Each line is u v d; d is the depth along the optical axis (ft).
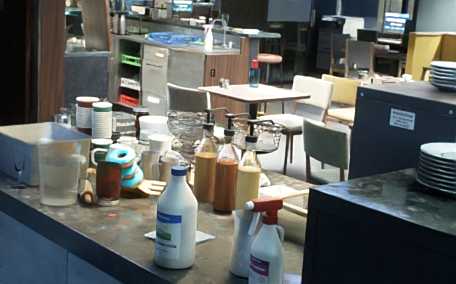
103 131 10.149
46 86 20.517
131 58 29.400
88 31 23.395
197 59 25.554
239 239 6.531
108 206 8.226
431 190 5.312
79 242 7.377
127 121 11.320
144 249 7.045
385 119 6.319
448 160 5.085
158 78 27.387
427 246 4.522
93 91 22.666
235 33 26.644
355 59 33.812
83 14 23.384
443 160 5.221
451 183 5.075
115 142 10.772
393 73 44.618
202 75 25.470
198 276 6.507
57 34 20.423
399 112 6.208
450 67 6.348
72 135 9.471
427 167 5.363
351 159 6.625
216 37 27.588
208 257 6.954
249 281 6.074
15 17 20.579
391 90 6.340
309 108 33.749
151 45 27.515
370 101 6.415
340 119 23.787
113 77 29.348
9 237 8.739
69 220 7.697
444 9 33.189
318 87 22.521
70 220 7.699
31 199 8.288
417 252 4.583
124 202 8.402
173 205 6.501
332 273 5.101
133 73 29.692
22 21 20.338
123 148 8.577
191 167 10.083
